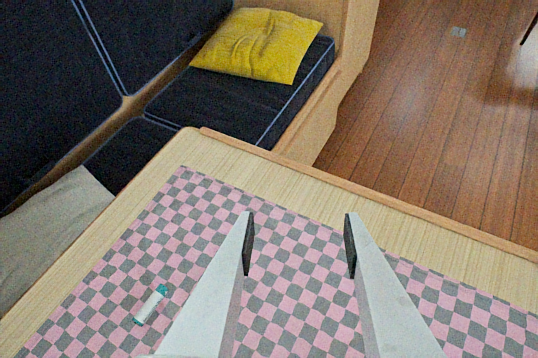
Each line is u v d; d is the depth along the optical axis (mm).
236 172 504
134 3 928
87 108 919
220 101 1055
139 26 970
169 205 475
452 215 1269
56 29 777
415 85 1717
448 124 1545
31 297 409
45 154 856
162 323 381
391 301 130
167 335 121
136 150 955
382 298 131
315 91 1188
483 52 1843
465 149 1452
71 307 398
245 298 392
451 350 348
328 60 1228
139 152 950
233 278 144
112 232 456
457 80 1720
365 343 136
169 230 452
